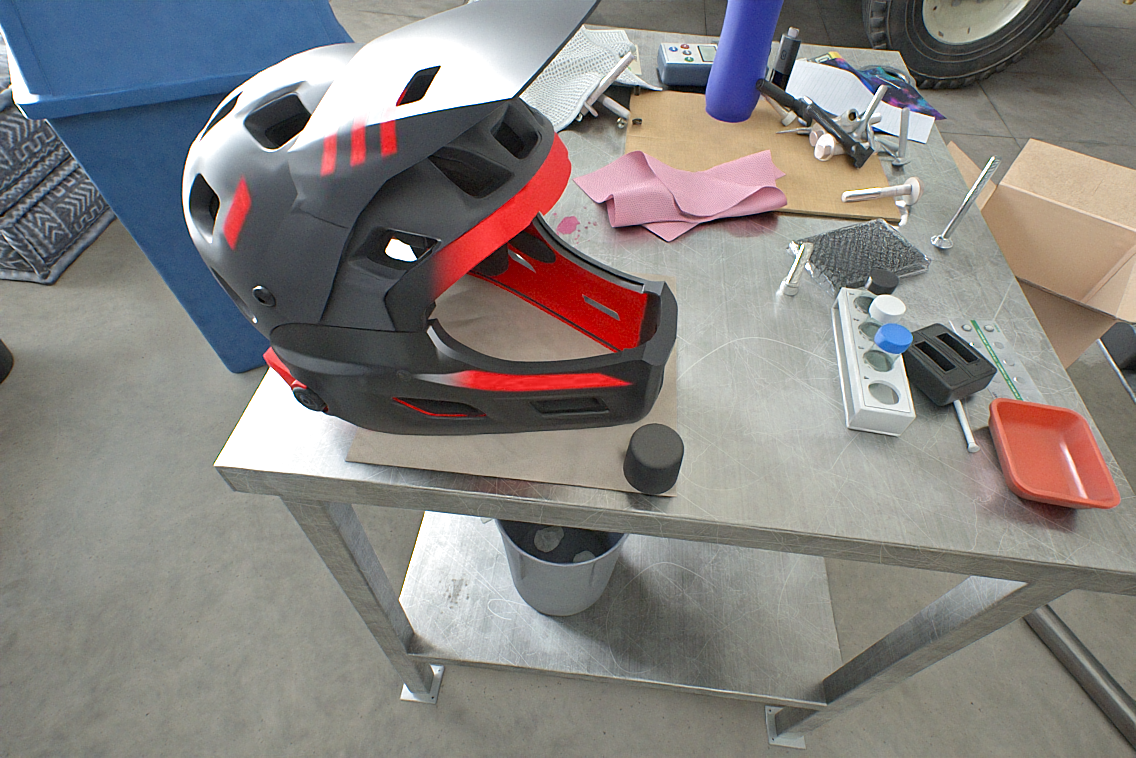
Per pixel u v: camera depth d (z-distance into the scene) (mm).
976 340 605
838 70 894
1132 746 1121
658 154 784
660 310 487
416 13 2946
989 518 481
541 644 926
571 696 1112
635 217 681
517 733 1072
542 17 305
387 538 1282
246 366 1515
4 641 1130
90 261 1755
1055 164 1425
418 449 490
